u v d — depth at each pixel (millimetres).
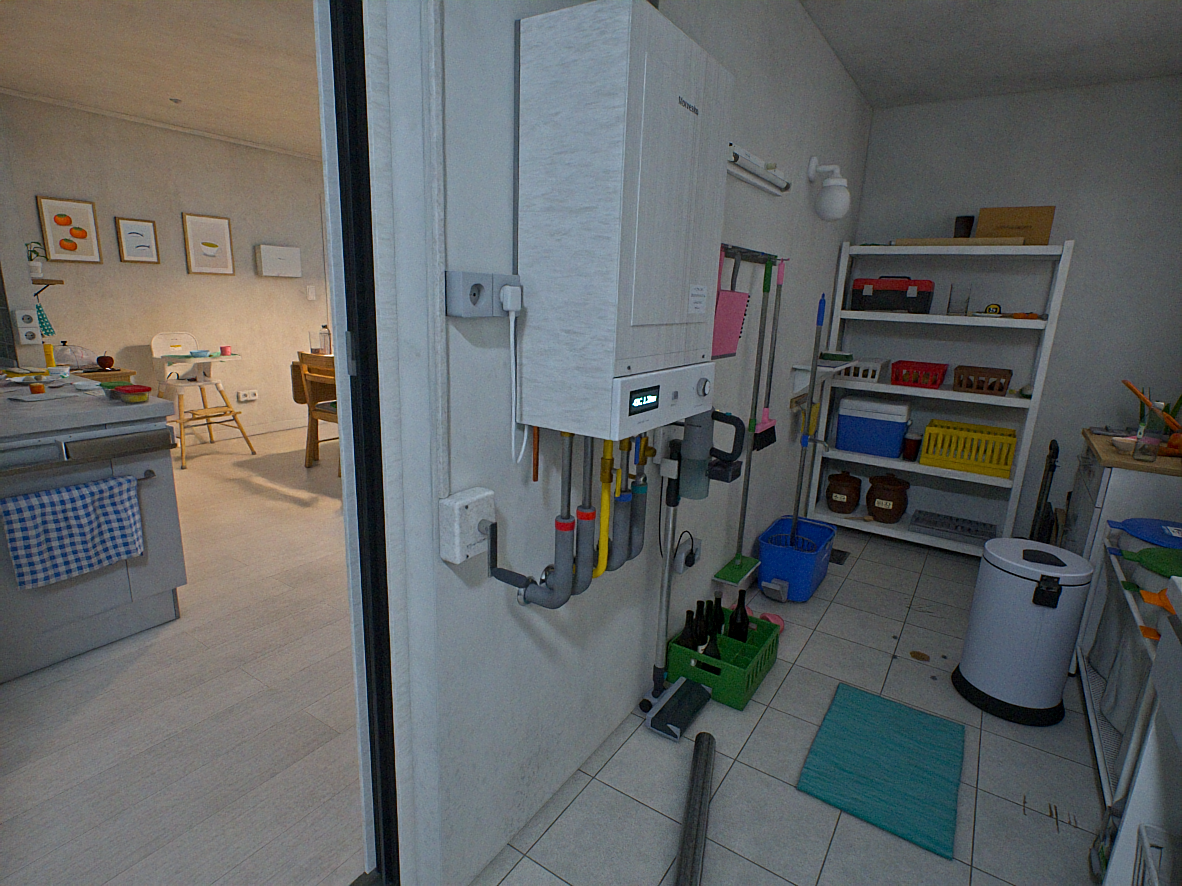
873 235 3513
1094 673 2322
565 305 1137
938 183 3300
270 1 2400
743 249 2130
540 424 1220
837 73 2748
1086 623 2249
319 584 2761
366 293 1086
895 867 1493
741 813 1631
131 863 1422
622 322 1103
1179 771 1178
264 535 3260
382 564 1203
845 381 3379
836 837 1570
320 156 5374
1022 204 3123
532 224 1145
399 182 1021
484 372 1173
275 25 2626
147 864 1421
